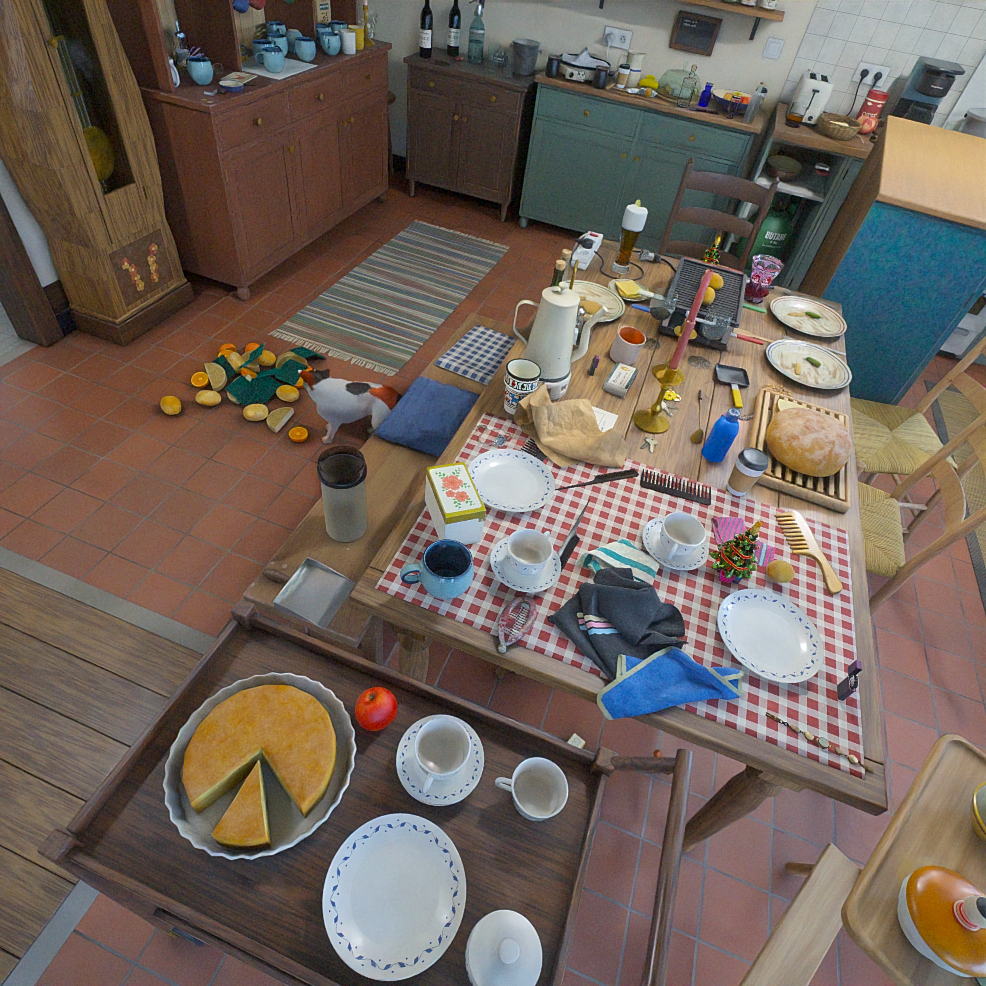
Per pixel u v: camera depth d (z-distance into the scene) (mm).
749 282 2075
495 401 1554
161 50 2379
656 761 939
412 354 2939
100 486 2171
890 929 830
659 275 2155
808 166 3602
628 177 3652
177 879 849
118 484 2187
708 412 1629
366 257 3557
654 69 3602
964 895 796
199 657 1782
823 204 3253
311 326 3000
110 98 2295
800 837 1635
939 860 899
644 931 1448
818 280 2631
